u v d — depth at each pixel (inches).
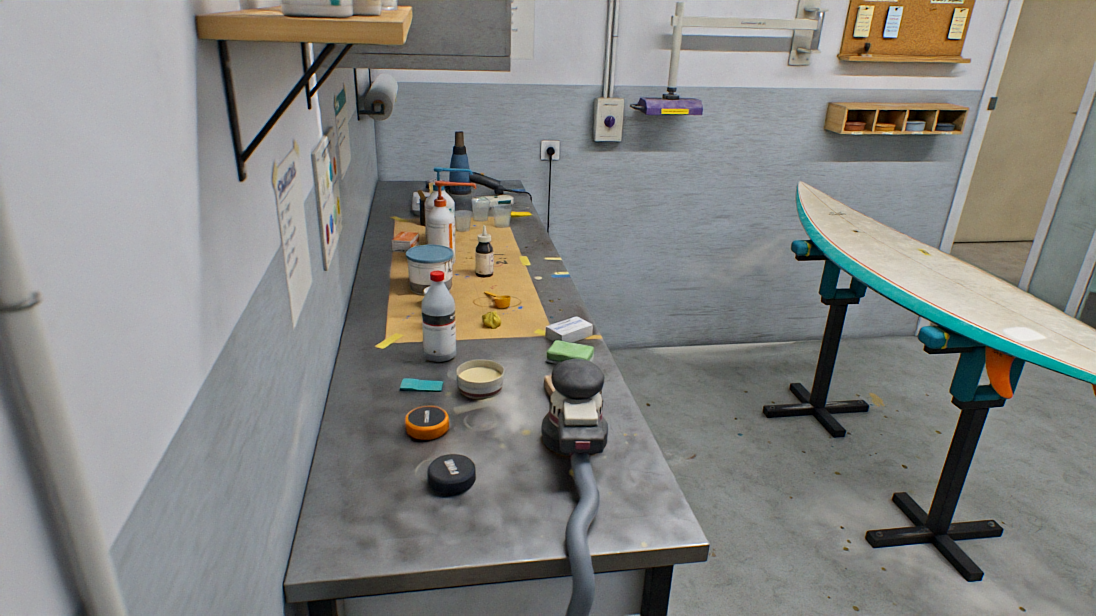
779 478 106.04
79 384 17.46
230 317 30.48
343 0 29.11
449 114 119.09
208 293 27.63
